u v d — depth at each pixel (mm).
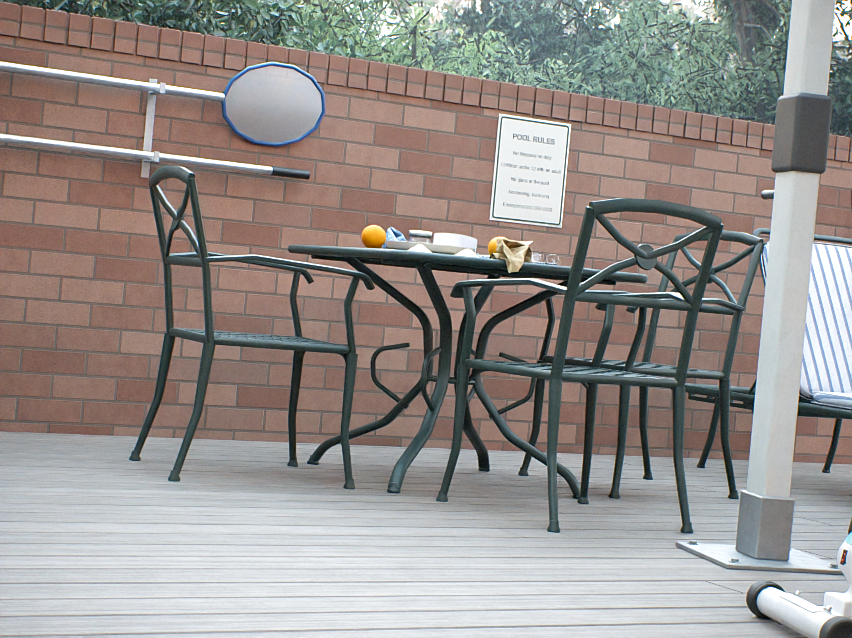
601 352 5295
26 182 5920
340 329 6526
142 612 3083
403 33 22385
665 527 4949
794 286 4383
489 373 6852
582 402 7073
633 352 5591
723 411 5841
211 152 6236
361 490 5177
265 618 3129
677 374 4912
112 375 6107
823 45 4376
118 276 6097
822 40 4375
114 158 6064
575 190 6996
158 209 5379
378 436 6630
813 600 3886
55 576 3352
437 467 6034
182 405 6240
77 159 6001
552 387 4691
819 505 5925
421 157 6649
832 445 7170
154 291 6164
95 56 6010
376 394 6616
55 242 5981
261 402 6388
